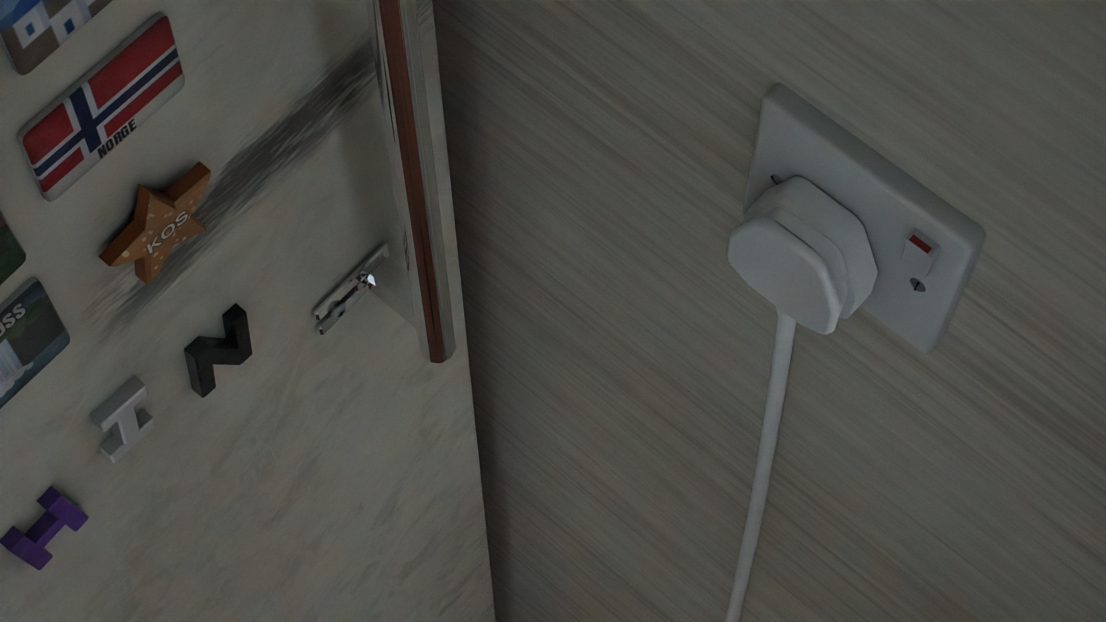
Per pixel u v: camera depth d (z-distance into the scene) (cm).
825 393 82.9
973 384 72.9
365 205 80.3
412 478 108.1
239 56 64.9
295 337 83.2
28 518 74.0
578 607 139.9
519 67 80.9
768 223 67.9
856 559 94.4
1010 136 59.6
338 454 96.4
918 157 64.2
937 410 76.6
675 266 84.4
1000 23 55.9
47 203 61.3
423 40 75.0
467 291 106.5
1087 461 71.0
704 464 99.8
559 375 105.8
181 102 63.8
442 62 86.2
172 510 84.4
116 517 80.3
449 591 129.7
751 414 90.5
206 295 74.0
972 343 70.7
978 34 57.0
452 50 84.5
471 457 114.5
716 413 93.5
